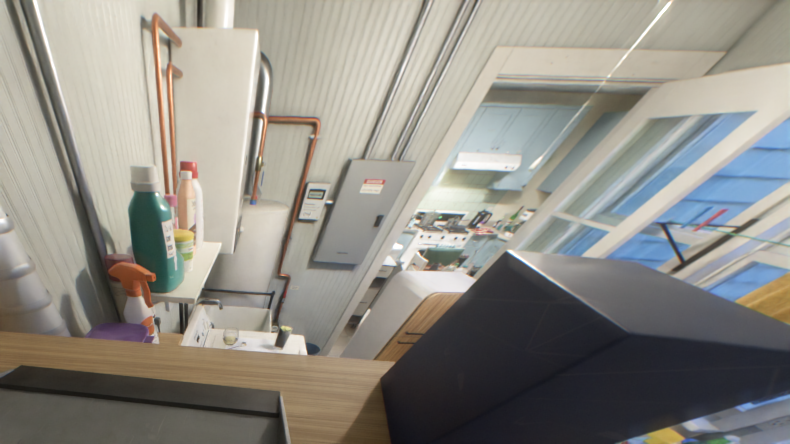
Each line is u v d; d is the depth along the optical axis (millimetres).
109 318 734
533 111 2980
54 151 447
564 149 3365
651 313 95
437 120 1413
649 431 116
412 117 1392
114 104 591
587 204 1552
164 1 740
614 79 1252
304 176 1634
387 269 2809
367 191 1626
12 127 368
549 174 3564
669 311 97
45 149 429
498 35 1185
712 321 92
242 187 1187
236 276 1828
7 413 201
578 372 99
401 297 1938
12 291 306
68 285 540
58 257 499
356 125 1457
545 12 1129
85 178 491
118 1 546
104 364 254
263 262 1772
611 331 89
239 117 926
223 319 2090
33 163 411
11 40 347
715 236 1103
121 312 669
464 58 1244
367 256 2024
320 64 1298
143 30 658
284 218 1609
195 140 986
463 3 1117
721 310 100
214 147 997
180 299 712
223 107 909
